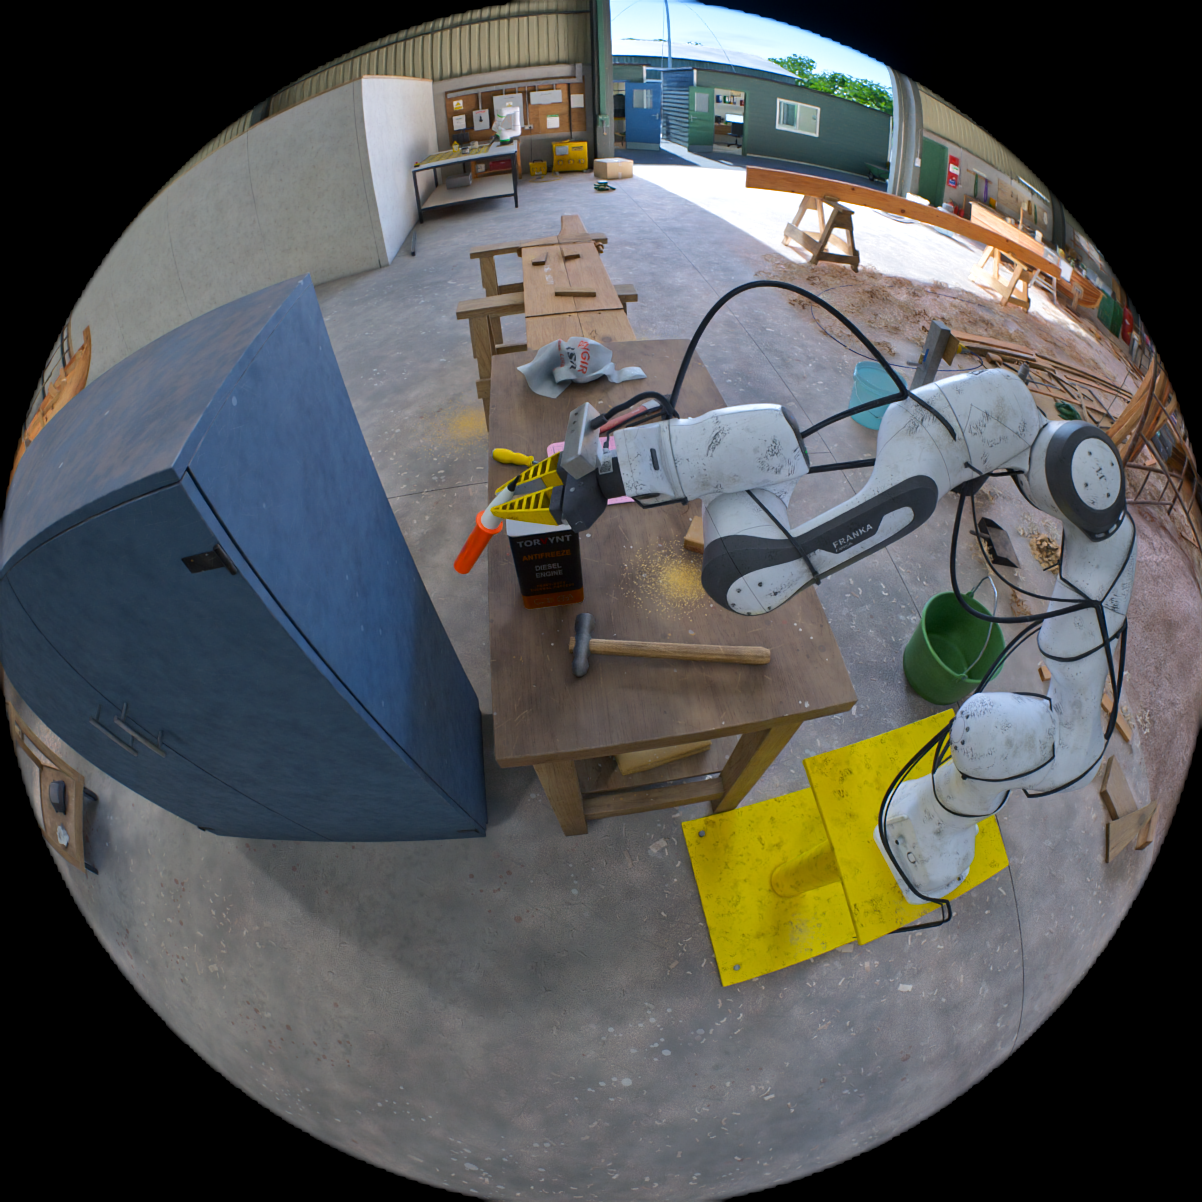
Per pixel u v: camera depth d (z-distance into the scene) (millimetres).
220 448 419
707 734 843
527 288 2180
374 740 812
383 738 816
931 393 448
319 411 671
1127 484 2580
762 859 1463
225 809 1122
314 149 3078
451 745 1256
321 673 629
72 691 581
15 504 390
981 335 3622
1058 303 5263
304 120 2693
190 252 3430
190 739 756
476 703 1664
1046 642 457
